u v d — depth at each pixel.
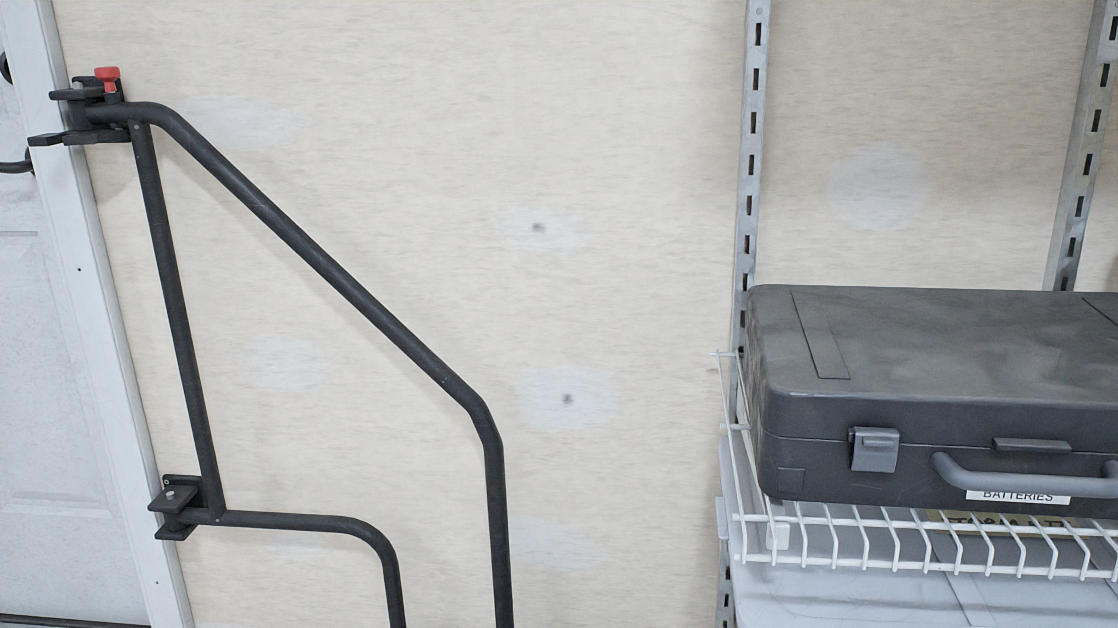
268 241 1.142
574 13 0.985
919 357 0.761
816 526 0.903
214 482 1.230
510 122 1.041
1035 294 0.913
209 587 1.384
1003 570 0.681
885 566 0.693
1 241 1.313
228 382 1.233
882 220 1.028
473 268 1.118
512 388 1.177
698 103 1.005
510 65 1.016
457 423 1.209
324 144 1.082
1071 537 0.864
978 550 0.855
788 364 0.755
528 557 1.279
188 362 1.159
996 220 1.010
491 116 1.042
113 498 1.463
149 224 1.088
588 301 1.115
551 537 1.260
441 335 1.160
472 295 1.133
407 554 1.306
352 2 1.012
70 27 1.067
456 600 1.327
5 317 1.355
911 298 0.912
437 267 1.124
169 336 1.217
